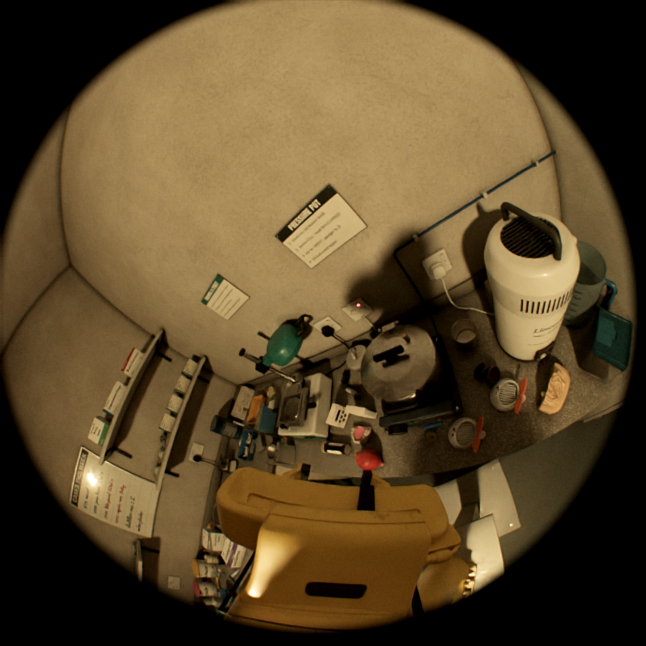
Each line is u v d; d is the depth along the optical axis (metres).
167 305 0.796
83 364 0.582
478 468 0.601
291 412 0.700
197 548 0.430
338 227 0.473
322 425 0.641
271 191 0.418
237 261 0.584
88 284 0.744
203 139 0.304
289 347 0.628
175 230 0.502
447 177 0.324
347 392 0.723
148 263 0.608
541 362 0.250
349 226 0.467
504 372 0.332
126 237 0.511
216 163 0.357
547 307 0.157
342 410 0.637
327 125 0.290
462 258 0.474
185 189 0.403
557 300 0.137
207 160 0.349
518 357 0.300
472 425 0.319
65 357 0.478
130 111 0.168
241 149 0.335
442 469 0.311
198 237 0.523
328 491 0.121
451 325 0.547
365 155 0.333
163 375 1.028
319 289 0.637
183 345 1.081
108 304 0.859
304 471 0.166
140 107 0.174
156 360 1.033
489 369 0.343
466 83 0.122
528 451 0.419
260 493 0.108
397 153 0.315
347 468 0.502
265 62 0.165
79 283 0.678
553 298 0.140
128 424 0.679
